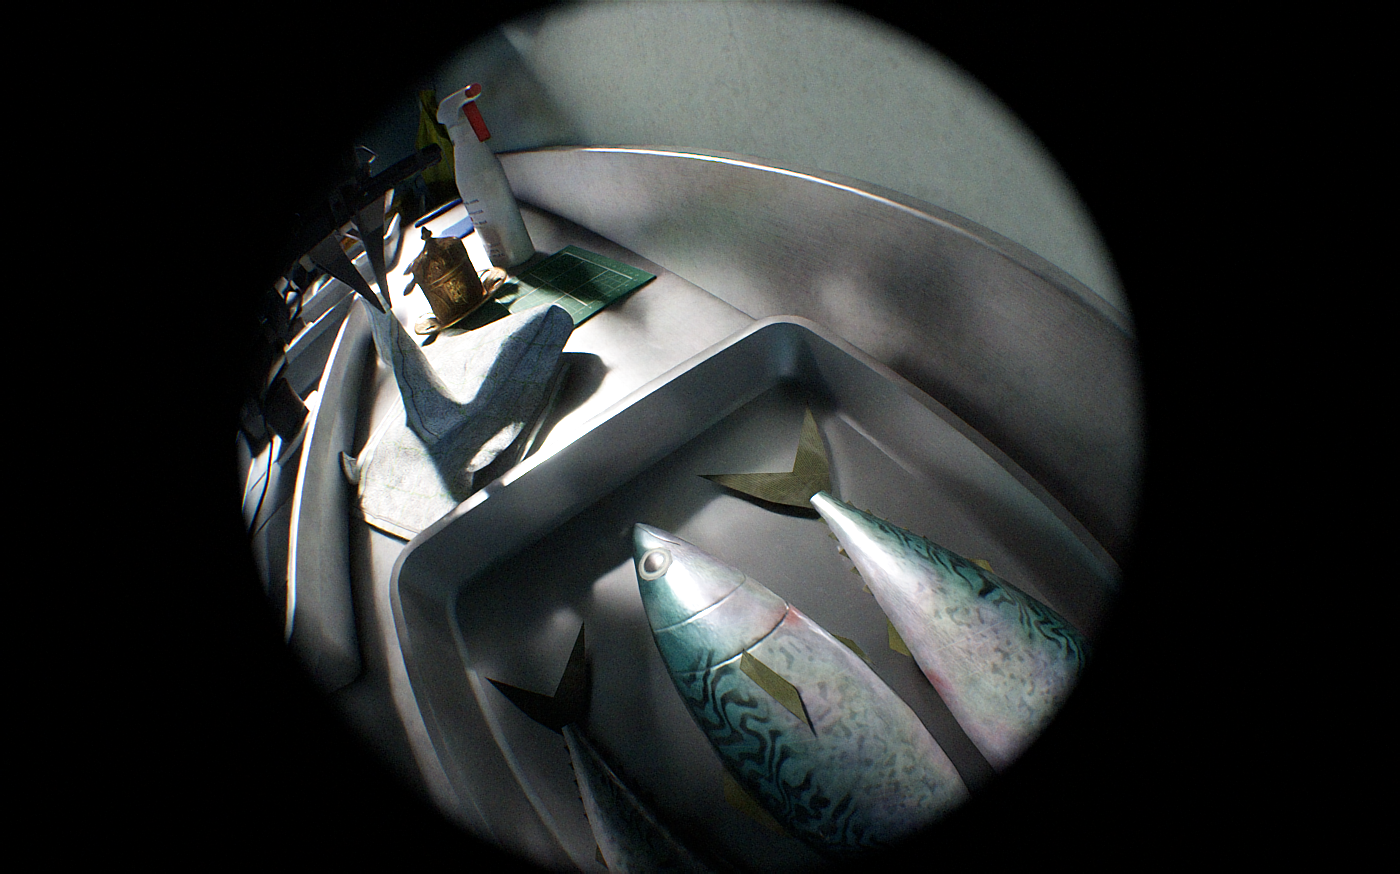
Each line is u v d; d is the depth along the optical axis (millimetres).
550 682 158
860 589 164
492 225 415
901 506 184
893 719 100
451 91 890
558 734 141
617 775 120
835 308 218
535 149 498
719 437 231
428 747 137
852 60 120
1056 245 102
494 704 151
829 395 230
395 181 190
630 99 275
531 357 284
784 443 220
